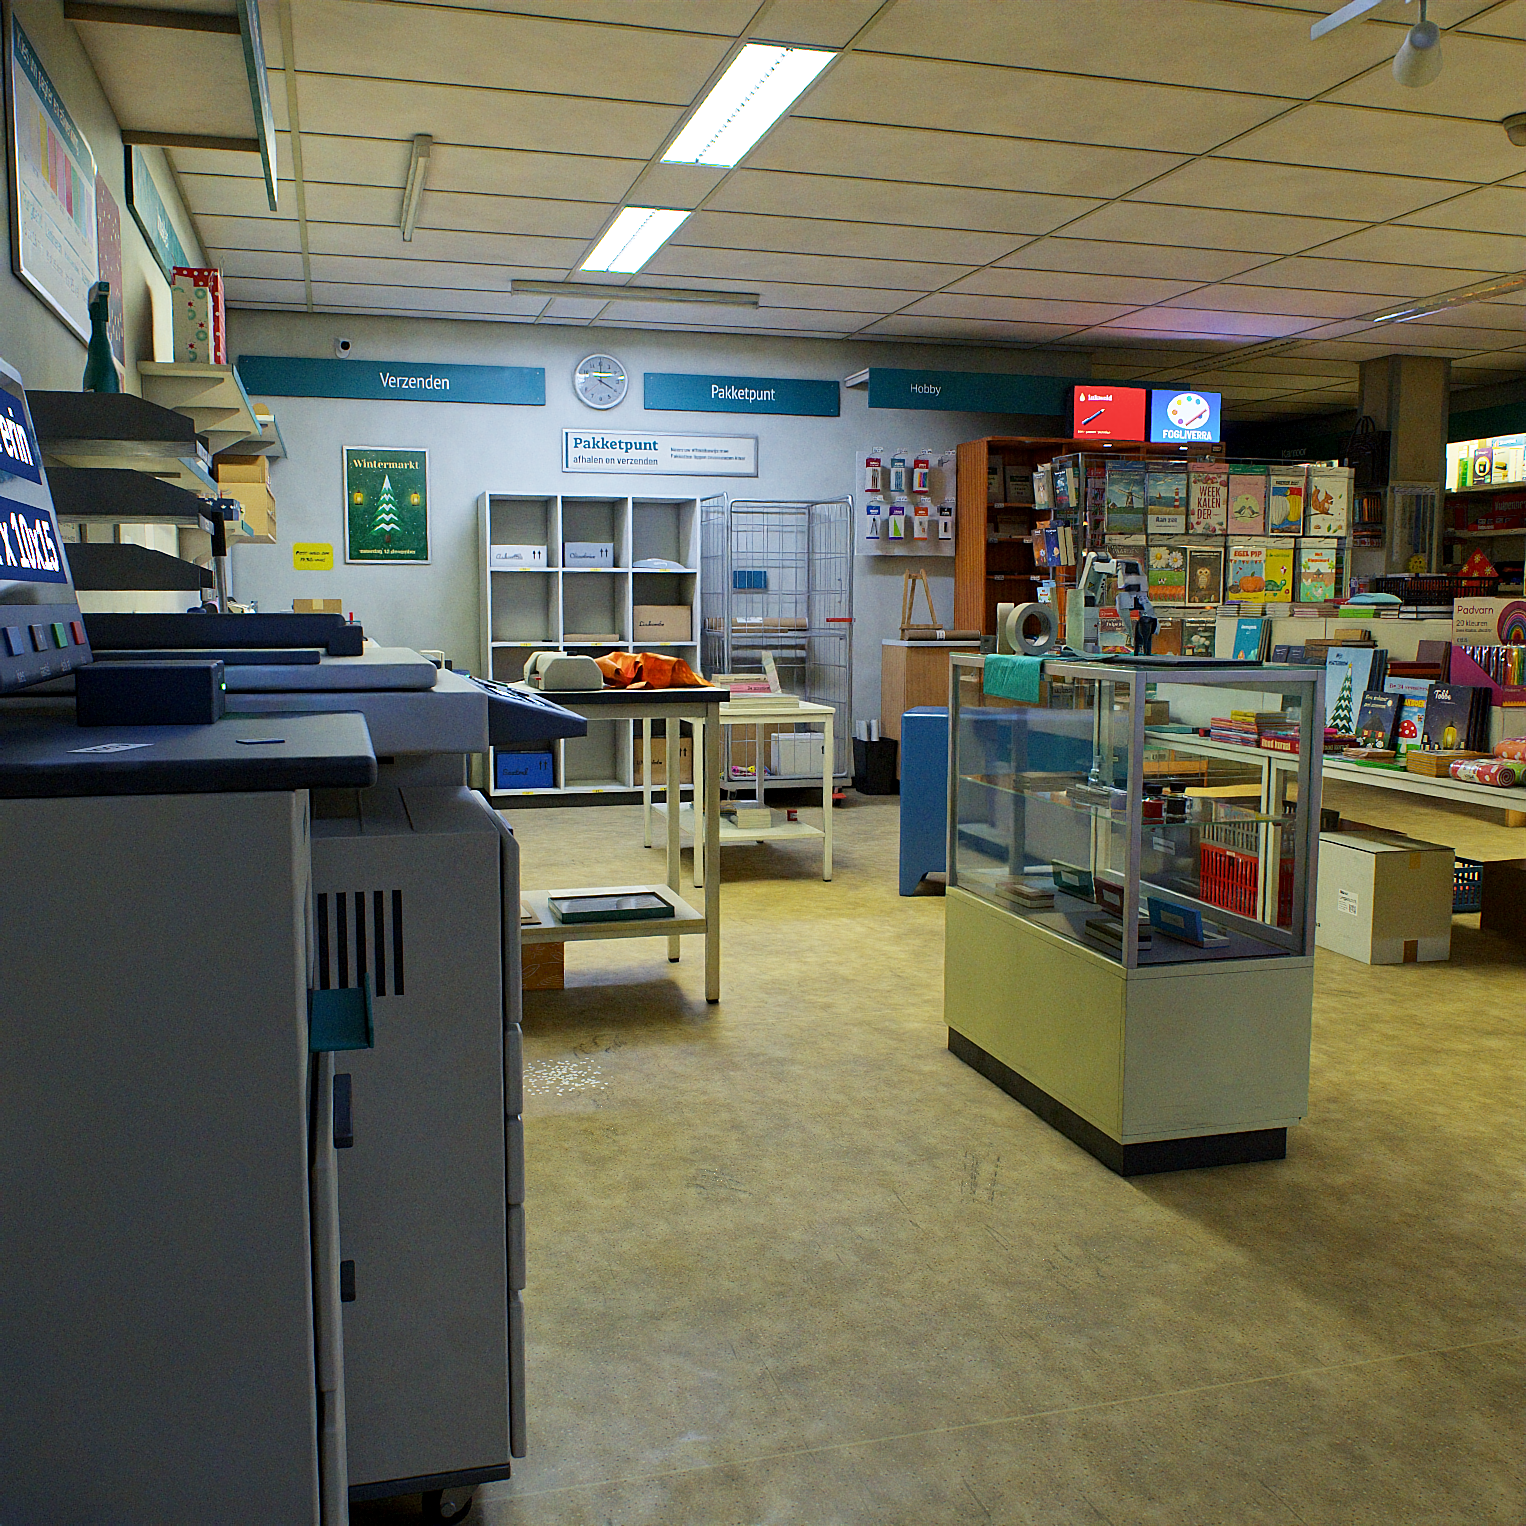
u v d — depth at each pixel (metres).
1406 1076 3.576
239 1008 1.120
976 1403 2.110
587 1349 2.260
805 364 8.772
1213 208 5.833
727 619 7.947
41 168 2.812
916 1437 2.023
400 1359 1.731
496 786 8.341
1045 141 4.990
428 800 1.958
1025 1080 3.358
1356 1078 3.561
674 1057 3.716
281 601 8.121
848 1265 2.551
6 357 2.550
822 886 5.959
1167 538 7.193
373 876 1.667
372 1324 1.718
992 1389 2.148
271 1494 1.164
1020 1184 2.909
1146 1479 1.925
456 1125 1.721
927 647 8.644
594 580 8.555
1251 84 4.438
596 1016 4.081
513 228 6.201
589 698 4.007
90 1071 1.096
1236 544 7.269
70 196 3.127
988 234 6.279
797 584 8.896
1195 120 4.775
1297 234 6.246
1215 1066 2.966
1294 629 5.813
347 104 4.646
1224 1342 2.285
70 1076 1.093
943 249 6.551
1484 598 4.643
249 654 1.615
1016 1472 1.941
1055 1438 2.021
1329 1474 1.935
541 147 5.089
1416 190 5.564
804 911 5.476
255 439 7.083
